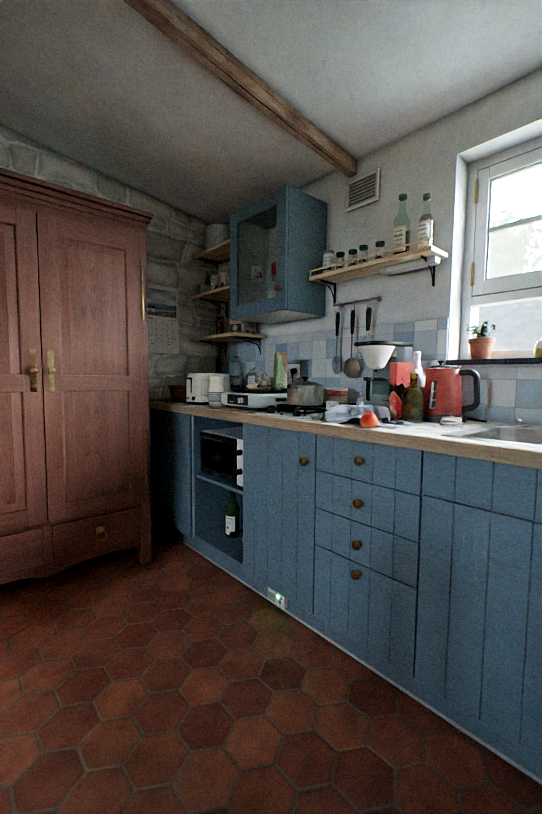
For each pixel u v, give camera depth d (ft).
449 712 3.988
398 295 6.073
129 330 6.751
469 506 3.545
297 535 5.266
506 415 4.969
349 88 5.128
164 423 8.171
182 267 9.040
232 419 6.051
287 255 6.495
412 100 5.210
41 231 5.787
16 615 5.689
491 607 3.430
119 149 6.926
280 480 5.475
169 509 8.178
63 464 6.193
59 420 6.113
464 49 4.438
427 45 4.438
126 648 5.022
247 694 4.313
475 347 5.219
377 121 5.640
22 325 5.706
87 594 6.253
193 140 6.477
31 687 4.380
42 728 3.873
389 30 4.315
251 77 5.021
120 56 5.018
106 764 3.521
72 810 3.145
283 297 6.544
